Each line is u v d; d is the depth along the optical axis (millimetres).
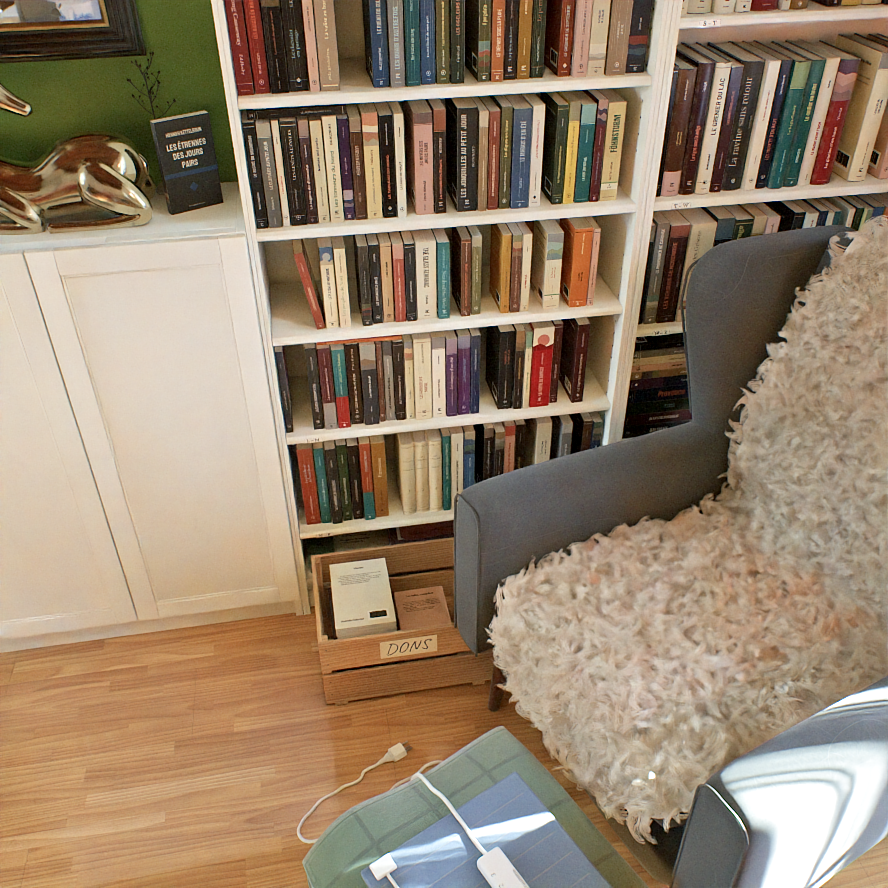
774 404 1786
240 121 1585
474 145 1697
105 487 1944
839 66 1734
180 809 1872
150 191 1787
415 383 1981
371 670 2027
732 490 1931
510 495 1701
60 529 1997
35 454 1872
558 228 1848
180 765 1957
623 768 1448
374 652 1992
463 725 2033
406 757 1967
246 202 1650
